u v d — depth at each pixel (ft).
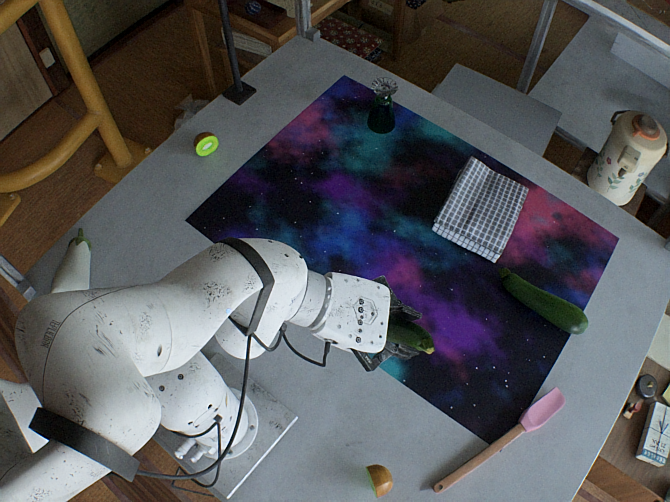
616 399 2.850
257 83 4.119
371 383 2.952
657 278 3.244
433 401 2.892
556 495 2.592
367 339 2.351
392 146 3.783
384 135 3.834
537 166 3.703
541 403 2.823
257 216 3.499
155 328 1.412
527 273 3.278
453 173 3.664
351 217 3.489
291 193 3.586
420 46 8.759
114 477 5.360
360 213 3.504
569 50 7.710
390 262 3.326
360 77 4.141
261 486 2.665
